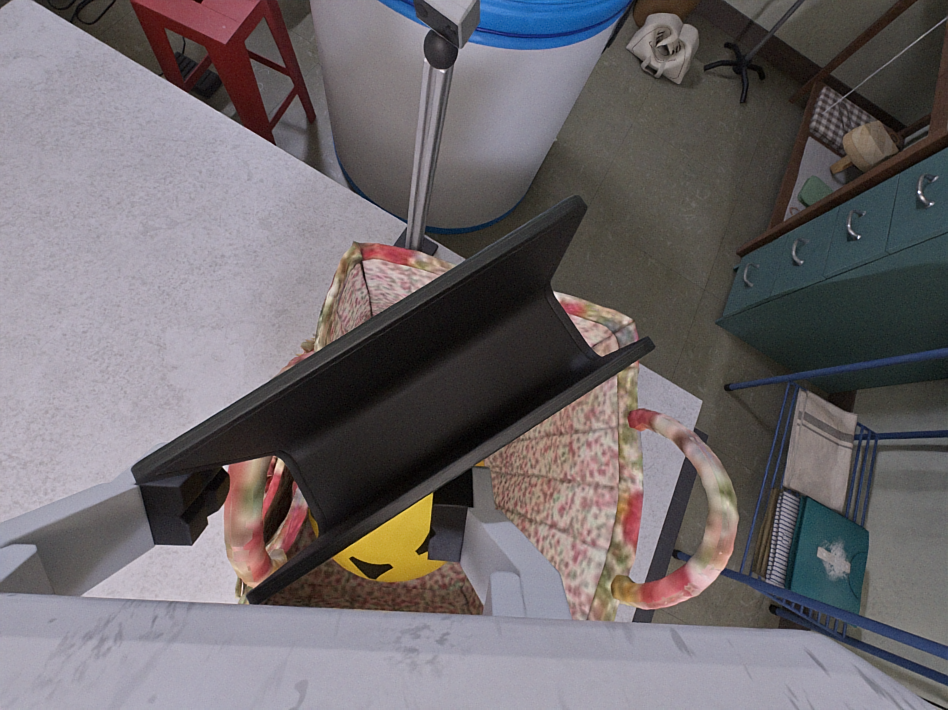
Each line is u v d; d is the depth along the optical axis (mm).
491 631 57
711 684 53
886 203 1156
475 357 130
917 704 53
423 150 411
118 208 556
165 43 1042
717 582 1391
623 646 57
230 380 534
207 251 568
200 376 527
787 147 2016
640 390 662
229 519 166
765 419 1596
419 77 877
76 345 506
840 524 1155
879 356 1391
